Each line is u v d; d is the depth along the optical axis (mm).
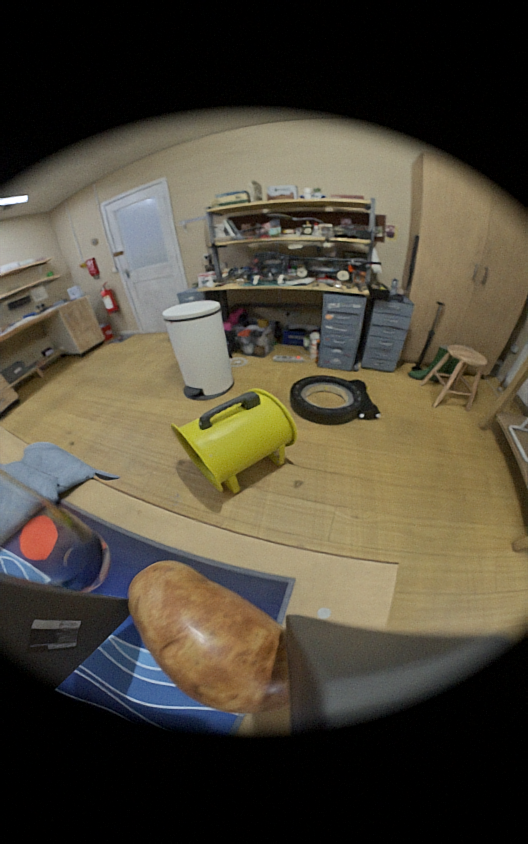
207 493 1062
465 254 923
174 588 78
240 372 1866
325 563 119
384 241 1311
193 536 140
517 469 901
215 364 1460
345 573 112
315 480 1071
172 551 129
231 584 112
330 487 1033
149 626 59
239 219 1500
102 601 64
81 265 2160
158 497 1055
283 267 1353
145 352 2408
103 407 1672
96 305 2754
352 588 104
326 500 984
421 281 1241
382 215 1130
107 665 64
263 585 111
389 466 1080
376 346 1576
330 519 911
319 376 1565
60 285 2327
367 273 1399
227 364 1557
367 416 1318
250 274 1483
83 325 2415
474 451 1062
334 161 848
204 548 133
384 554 753
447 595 549
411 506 896
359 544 806
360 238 1127
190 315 1157
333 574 113
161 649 51
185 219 1582
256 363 1961
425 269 1157
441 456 1077
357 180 944
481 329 1287
